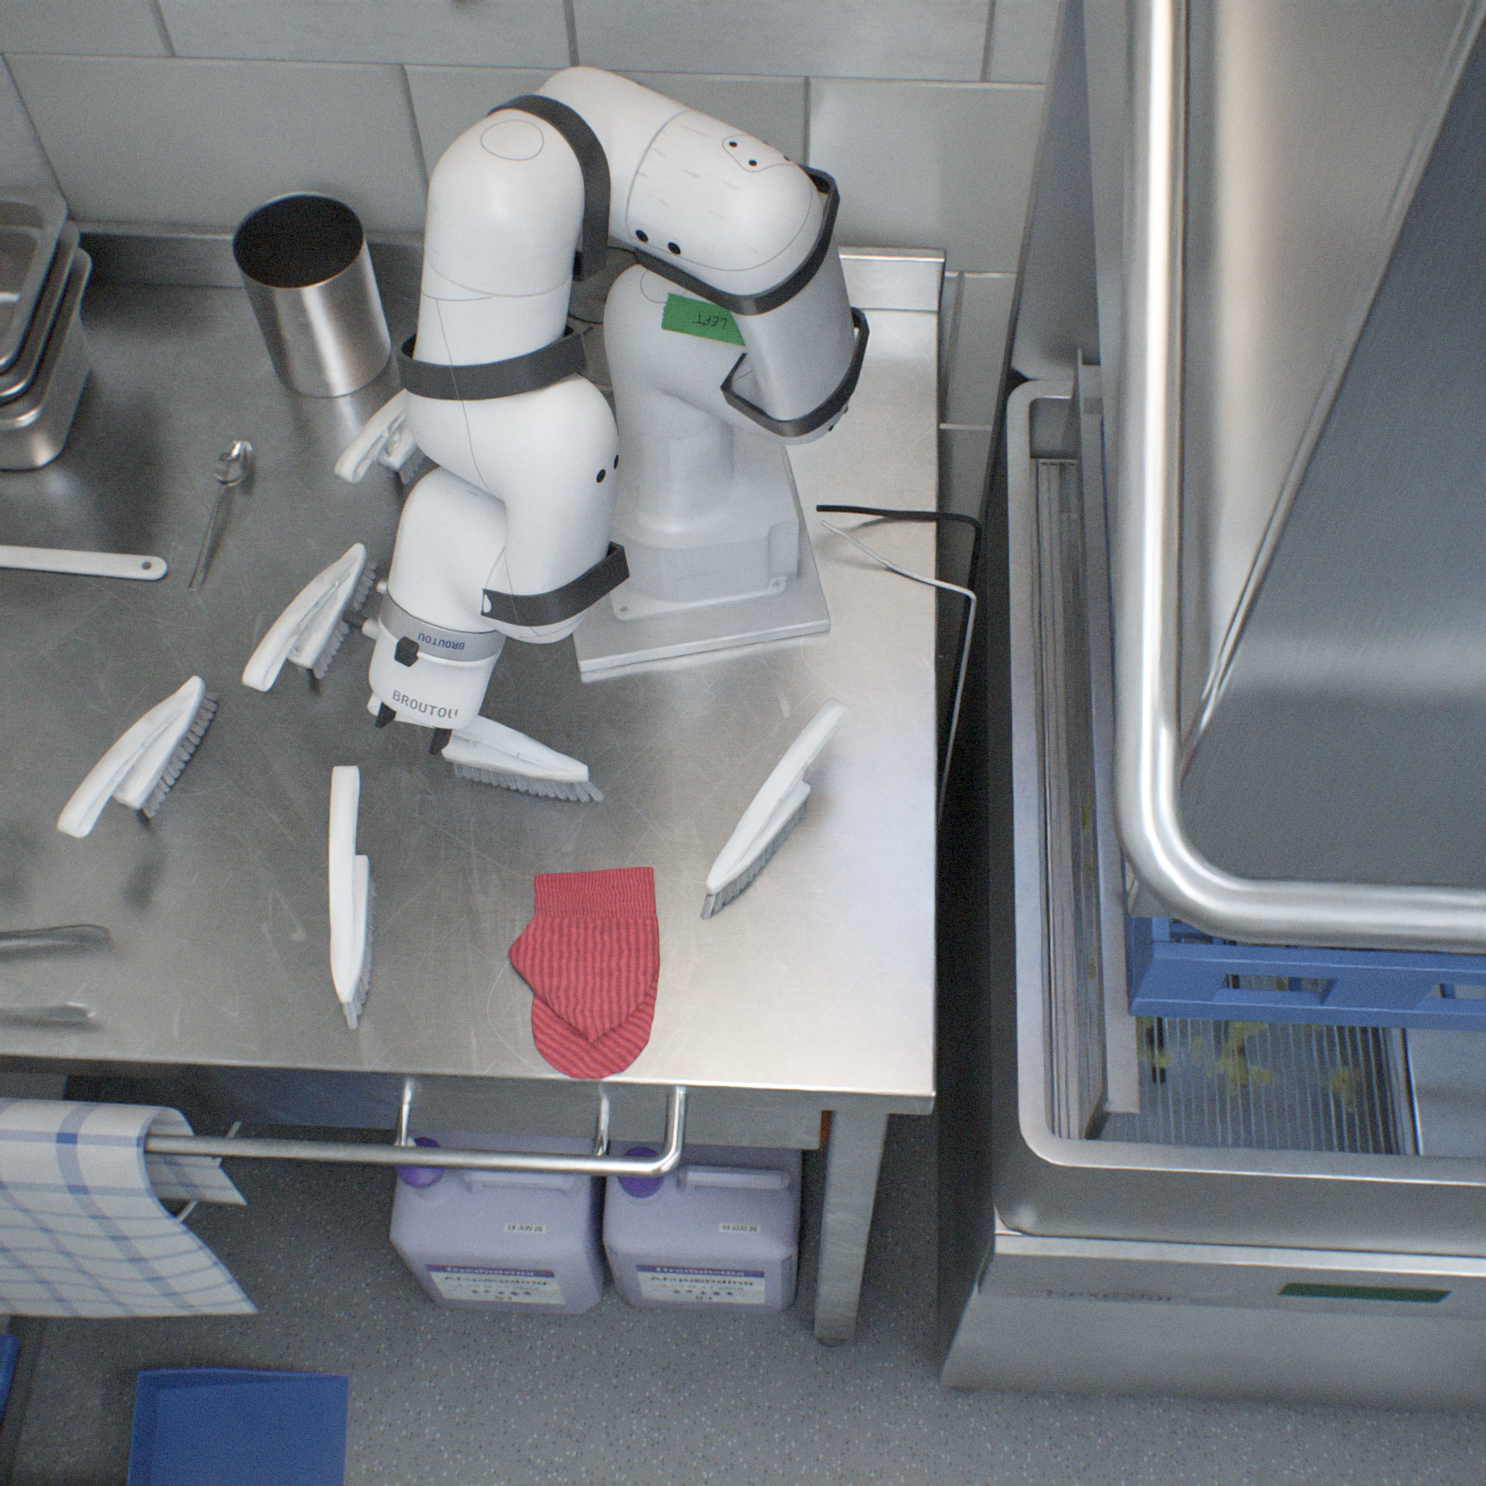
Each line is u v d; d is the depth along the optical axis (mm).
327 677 1434
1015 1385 1880
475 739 1337
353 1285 2080
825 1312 1914
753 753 1399
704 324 1216
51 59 1453
